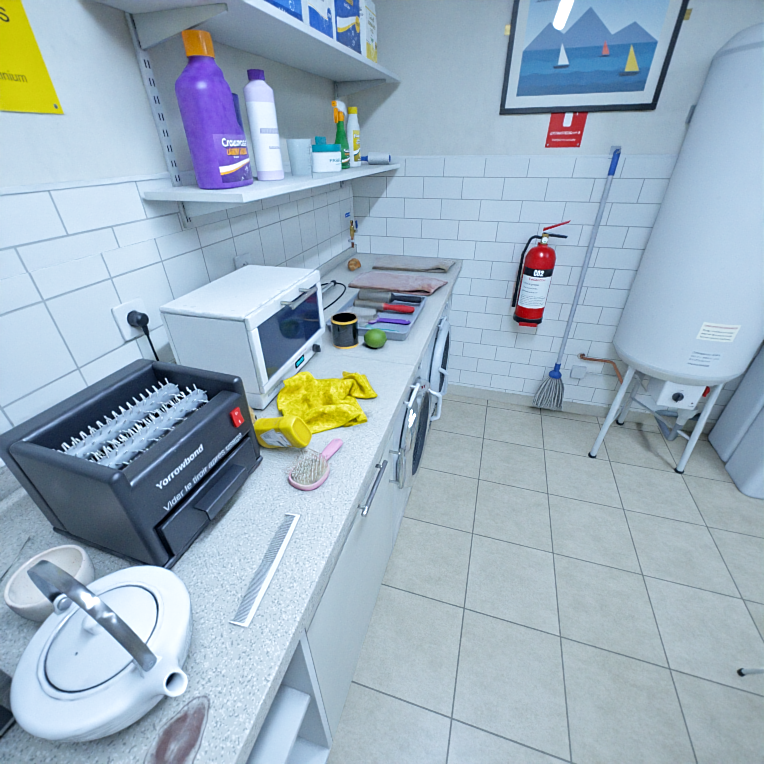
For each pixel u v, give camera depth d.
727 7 1.361
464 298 2.196
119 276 0.860
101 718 0.357
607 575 1.484
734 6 1.355
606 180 1.677
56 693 0.369
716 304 1.399
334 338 1.184
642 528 1.662
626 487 1.859
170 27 0.783
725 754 1.049
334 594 0.814
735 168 1.226
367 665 1.238
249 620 0.510
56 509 0.564
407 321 1.328
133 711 0.377
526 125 1.702
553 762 1.040
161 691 0.363
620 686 1.182
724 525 1.669
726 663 1.231
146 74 0.840
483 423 2.295
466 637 1.305
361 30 1.331
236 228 1.212
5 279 0.660
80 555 0.544
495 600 1.409
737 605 1.383
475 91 1.692
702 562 1.525
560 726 1.103
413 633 1.318
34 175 0.683
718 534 1.632
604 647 1.274
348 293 1.632
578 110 1.610
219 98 0.813
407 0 1.601
